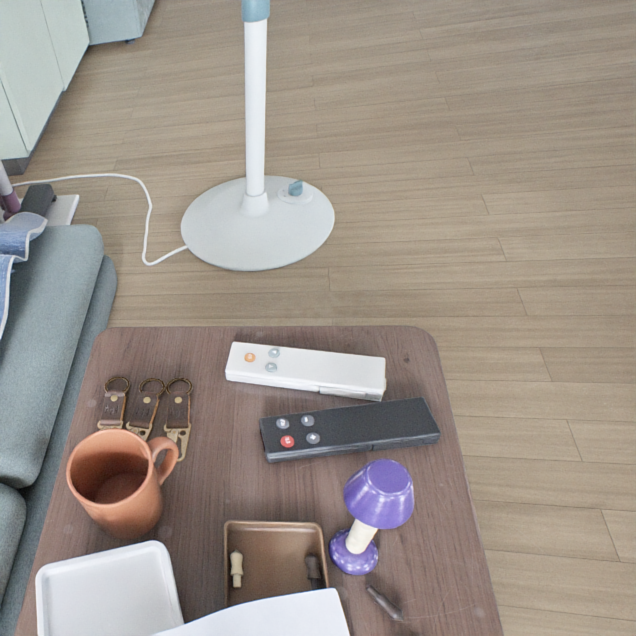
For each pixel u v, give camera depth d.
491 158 1.219
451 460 0.510
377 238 1.134
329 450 0.528
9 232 0.925
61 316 0.913
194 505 0.534
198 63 1.831
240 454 0.558
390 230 1.141
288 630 0.430
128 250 1.278
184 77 1.786
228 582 0.476
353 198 1.230
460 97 1.393
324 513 0.503
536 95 1.332
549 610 0.668
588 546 0.703
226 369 0.606
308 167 1.338
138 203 1.390
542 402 0.837
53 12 1.648
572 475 0.761
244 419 0.583
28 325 0.908
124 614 0.420
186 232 1.245
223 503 0.529
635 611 0.650
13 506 0.722
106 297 1.095
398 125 1.372
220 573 0.488
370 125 1.397
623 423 0.792
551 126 1.247
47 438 0.821
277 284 1.110
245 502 0.525
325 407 0.572
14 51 1.402
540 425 0.815
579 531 0.716
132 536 0.516
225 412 0.594
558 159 1.173
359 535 0.424
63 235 1.048
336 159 1.335
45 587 0.446
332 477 0.523
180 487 0.549
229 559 0.491
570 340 0.894
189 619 0.470
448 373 0.902
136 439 0.492
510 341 0.916
